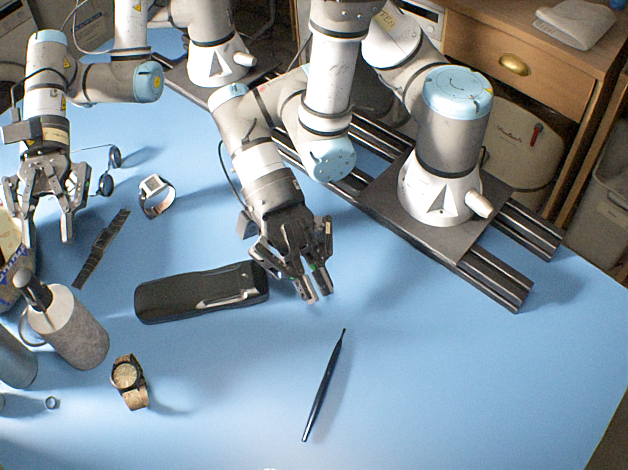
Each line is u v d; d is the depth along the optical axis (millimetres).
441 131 594
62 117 595
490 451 558
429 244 690
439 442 572
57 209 825
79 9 1659
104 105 993
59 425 593
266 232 636
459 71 593
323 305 695
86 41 1772
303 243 660
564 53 1049
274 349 659
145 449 578
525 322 660
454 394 608
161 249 762
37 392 621
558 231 699
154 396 622
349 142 586
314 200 805
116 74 650
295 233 657
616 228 1440
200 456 573
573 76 1083
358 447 575
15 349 584
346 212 788
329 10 439
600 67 1013
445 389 613
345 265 731
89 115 977
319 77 519
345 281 716
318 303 697
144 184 764
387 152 839
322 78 518
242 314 691
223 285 689
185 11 809
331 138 571
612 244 1496
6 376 577
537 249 713
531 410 584
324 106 545
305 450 576
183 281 701
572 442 551
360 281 714
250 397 620
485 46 1223
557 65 1098
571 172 1476
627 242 1441
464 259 680
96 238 768
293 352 655
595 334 638
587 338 636
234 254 751
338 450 574
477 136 598
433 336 658
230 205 807
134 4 619
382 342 658
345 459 567
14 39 1376
